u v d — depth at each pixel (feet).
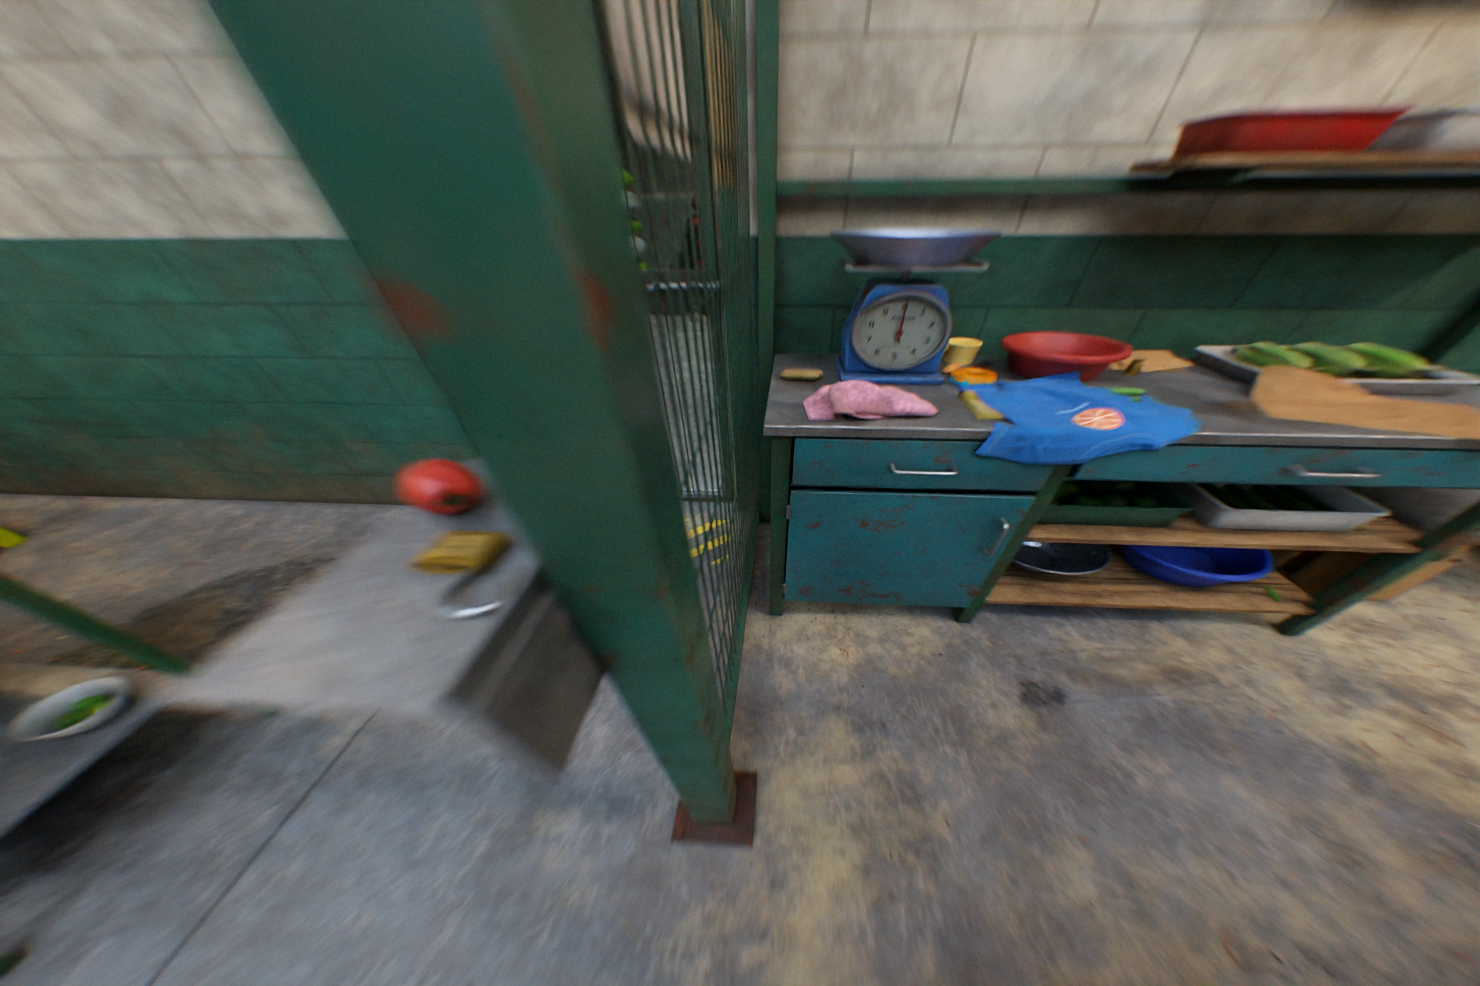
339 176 0.472
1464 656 4.330
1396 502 4.265
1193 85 3.024
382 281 0.549
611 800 3.337
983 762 3.545
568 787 3.413
